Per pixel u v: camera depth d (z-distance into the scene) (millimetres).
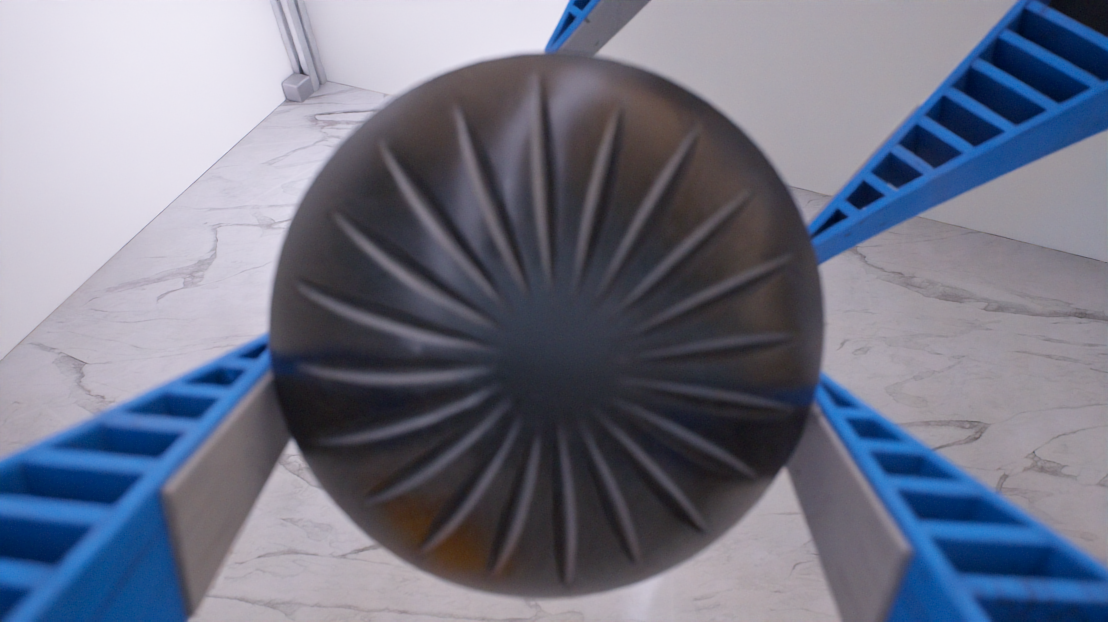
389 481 93
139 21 763
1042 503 588
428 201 87
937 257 771
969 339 699
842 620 87
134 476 76
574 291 85
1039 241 773
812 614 539
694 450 92
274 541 592
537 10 817
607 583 101
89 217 775
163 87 816
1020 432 631
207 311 758
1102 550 560
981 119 162
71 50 703
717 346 89
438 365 87
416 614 550
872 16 677
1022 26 168
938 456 92
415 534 95
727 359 89
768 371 92
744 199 91
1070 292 733
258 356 108
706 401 90
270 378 100
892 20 672
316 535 594
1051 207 740
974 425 638
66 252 761
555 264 85
